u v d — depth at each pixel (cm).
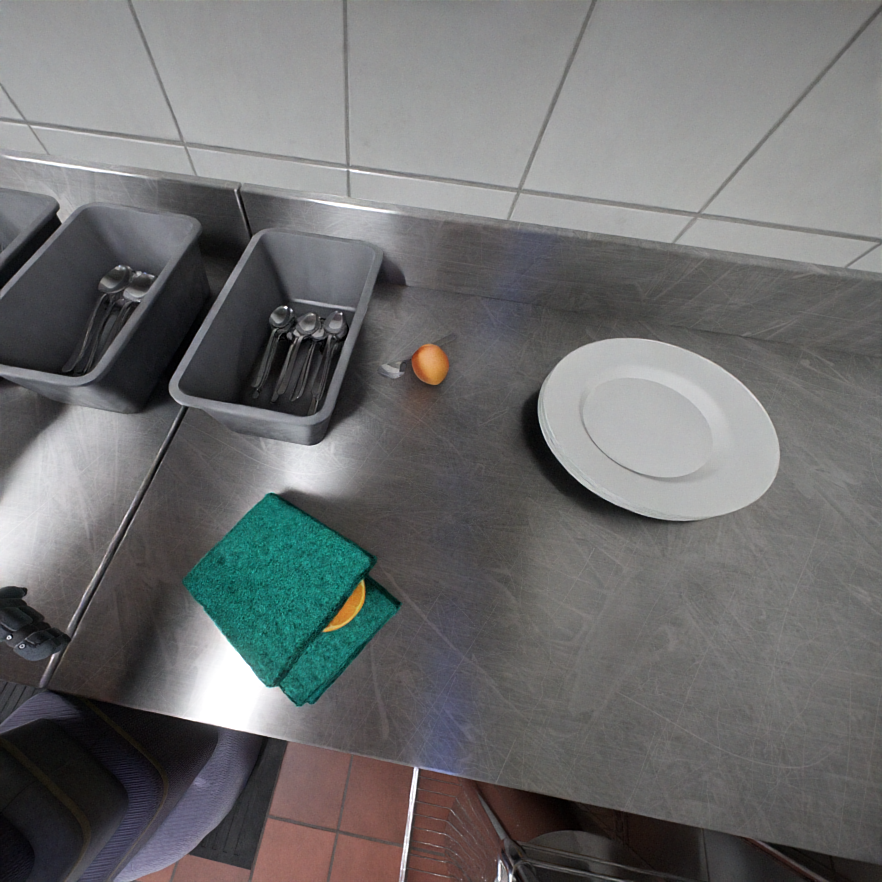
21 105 39.6
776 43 26.7
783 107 29.7
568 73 30.0
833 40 26.2
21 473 37.6
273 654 24.4
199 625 32.3
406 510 37.3
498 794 72.4
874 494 39.7
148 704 29.8
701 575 35.5
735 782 28.9
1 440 39.1
